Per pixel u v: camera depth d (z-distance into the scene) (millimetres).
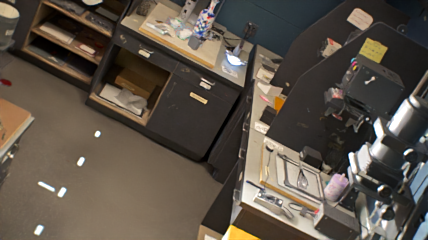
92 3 2982
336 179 3437
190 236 4177
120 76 5227
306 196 3356
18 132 2655
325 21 4391
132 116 4909
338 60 3632
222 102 4752
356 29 4392
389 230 2617
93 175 4224
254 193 3200
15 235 3397
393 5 4873
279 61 5196
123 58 5529
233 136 4785
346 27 4393
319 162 3751
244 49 5390
